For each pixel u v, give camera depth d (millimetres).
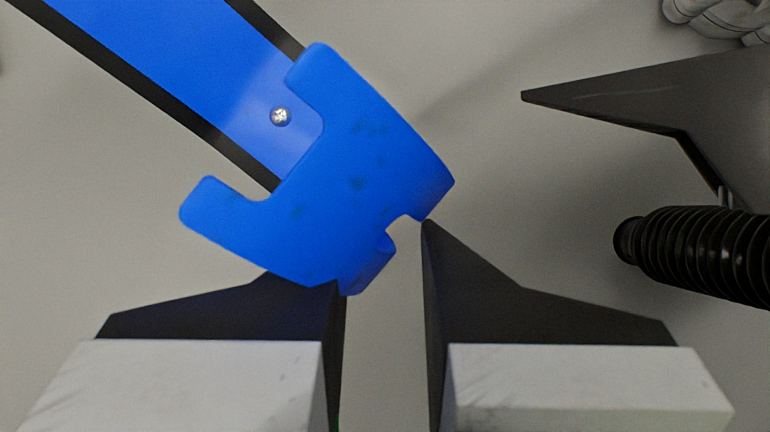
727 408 67
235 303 88
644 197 332
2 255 324
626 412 67
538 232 331
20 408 326
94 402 67
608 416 68
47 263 324
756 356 336
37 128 322
